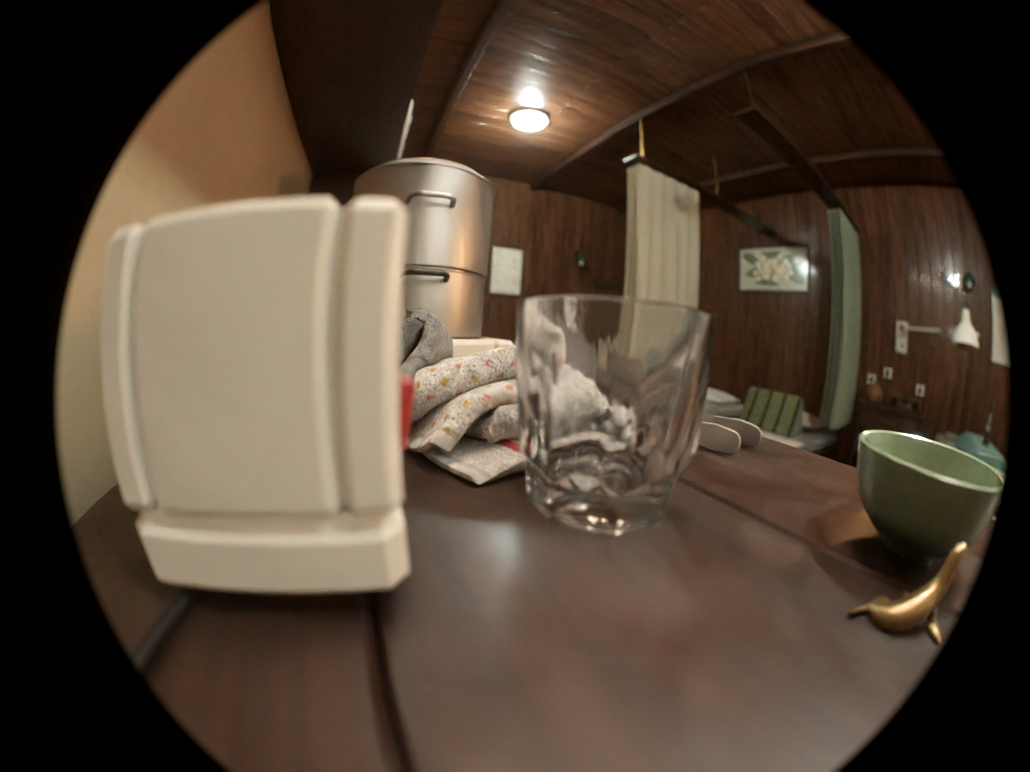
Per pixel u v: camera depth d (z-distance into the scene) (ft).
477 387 0.788
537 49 4.617
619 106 6.468
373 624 0.301
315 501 0.250
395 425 0.278
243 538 0.226
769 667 0.217
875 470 0.350
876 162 4.506
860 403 6.490
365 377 0.253
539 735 0.182
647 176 6.741
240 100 0.646
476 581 0.372
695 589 0.356
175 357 0.177
